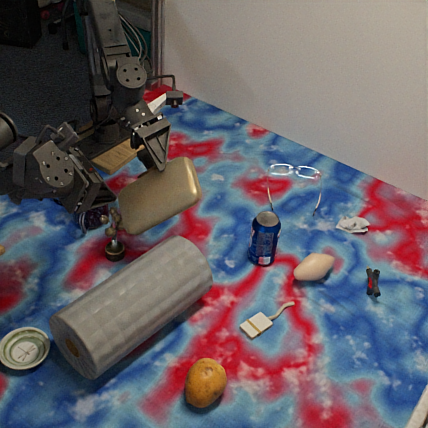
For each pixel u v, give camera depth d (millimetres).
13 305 1328
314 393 1220
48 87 3333
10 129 1033
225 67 1805
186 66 1889
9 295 1347
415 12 1408
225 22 1721
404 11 1421
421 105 1519
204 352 1273
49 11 3949
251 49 1719
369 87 1574
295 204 1612
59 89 3326
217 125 1840
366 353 1295
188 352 1270
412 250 1518
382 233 1554
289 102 1740
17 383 1197
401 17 1432
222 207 1587
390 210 1617
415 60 1467
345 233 1546
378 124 1615
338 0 1498
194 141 1778
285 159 1744
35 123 3098
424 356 1298
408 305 1394
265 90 1766
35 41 3639
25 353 1236
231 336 1305
